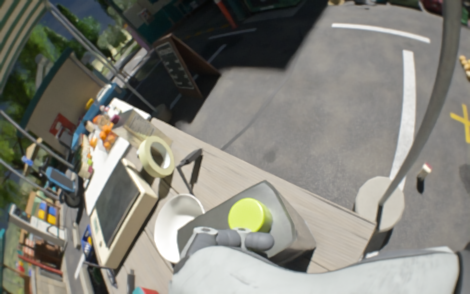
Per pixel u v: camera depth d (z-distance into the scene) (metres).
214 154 0.471
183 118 2.066
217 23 3.655
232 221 0.139
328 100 1.215
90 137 1.486
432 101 0.166
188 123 1.957
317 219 0.273
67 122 5.359
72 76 4.990
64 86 4.868
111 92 2.279
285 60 1.695
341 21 1.600
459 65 0.552
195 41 3.611
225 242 0.091
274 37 2.051
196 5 6.149
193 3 6.022
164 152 0.532
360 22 1.436
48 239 2.144
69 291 1.704
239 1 2.845
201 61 1.953
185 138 0.570
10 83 4.897
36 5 0.552
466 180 0.392
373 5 1.469
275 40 1.998
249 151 1.357
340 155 0.987
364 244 0.209
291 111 1.343
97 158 1.011
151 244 0.424
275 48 1.899
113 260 0.414
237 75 1.966
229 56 2.329
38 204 4.293
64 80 4.789
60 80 4.660
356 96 1.101
